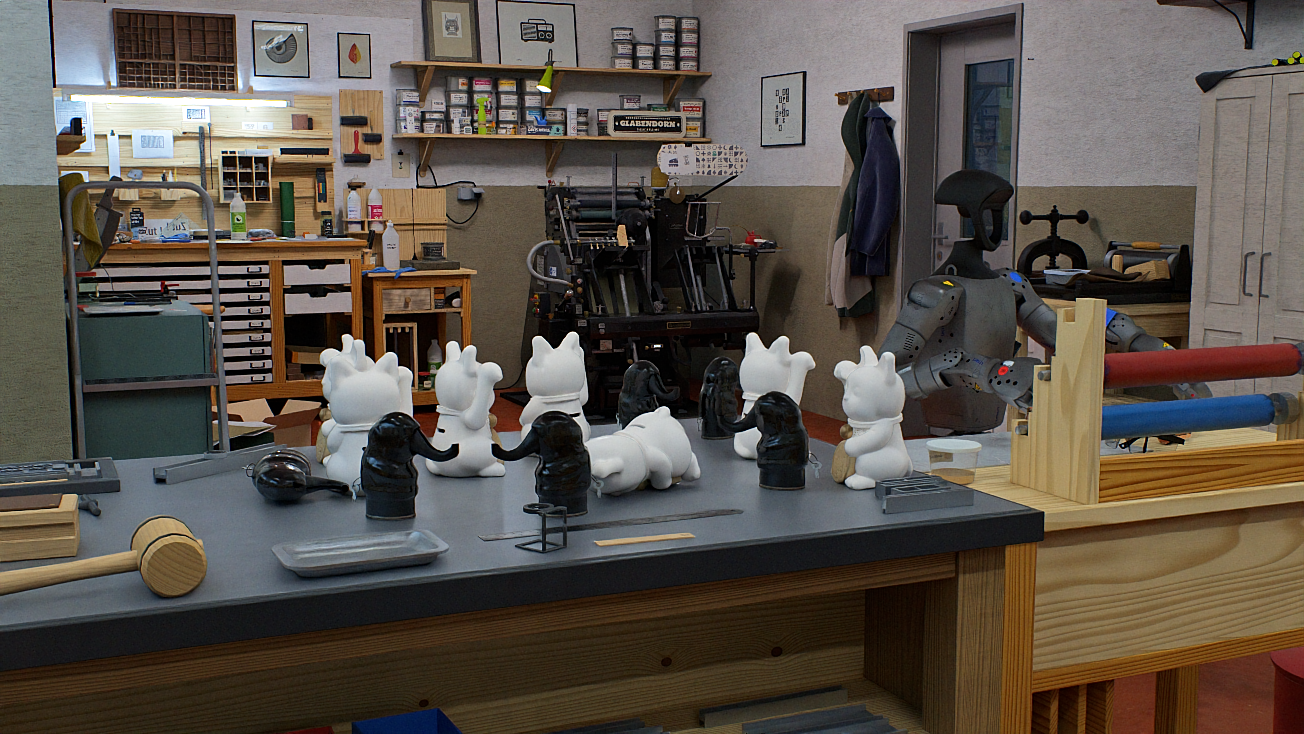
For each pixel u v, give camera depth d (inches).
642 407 85.15
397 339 329.48
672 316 303.95
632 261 306.28
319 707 67.06
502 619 59.37
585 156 359.46
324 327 334.45
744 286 348.01
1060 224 241.49
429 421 307.88
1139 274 213.20
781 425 72.10
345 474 70.47
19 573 52.80
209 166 320.77
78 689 52.84
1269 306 183.85
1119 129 227.60
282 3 325.35
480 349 354.14
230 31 320.25
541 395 80.35
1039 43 244.15
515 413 318.75
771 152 332.20
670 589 62.44
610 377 314.11
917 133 282.30
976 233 102.85
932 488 69.26
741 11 342.28
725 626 75.54
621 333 299.18
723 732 71.39
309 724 66.96
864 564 66.45
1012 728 76.51
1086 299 75.53
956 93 277.81
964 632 69.00
